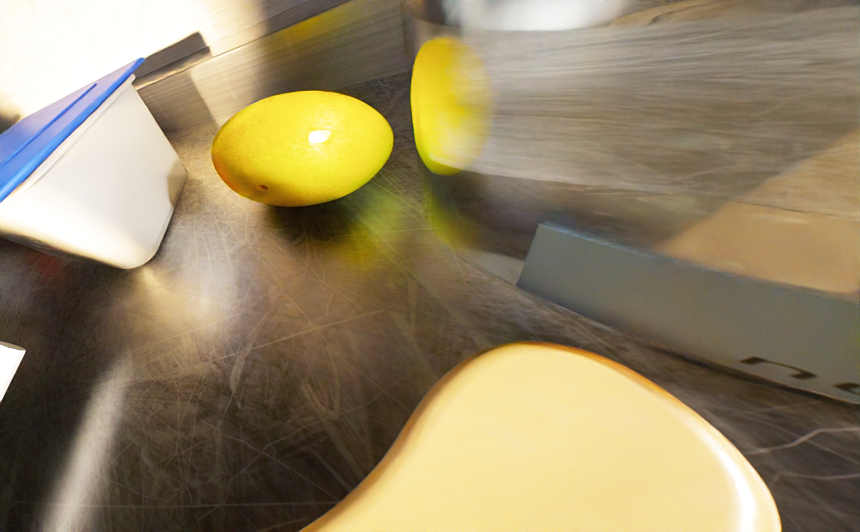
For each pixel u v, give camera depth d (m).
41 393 0.144
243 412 0.097
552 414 0.060
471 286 0.092
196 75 0.254
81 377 0.139
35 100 0.461
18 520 0.106
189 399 0.108
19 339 0.184
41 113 0.208
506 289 0.087
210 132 0.274
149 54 0.314
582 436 0.056
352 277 0.112
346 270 0.115
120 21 0.292
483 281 0.091
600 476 0.053
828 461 0.050
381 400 0.083
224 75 0.245
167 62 0.315
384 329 0.095
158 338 0.134
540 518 0.052
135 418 0.113
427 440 0.065
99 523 0.094
